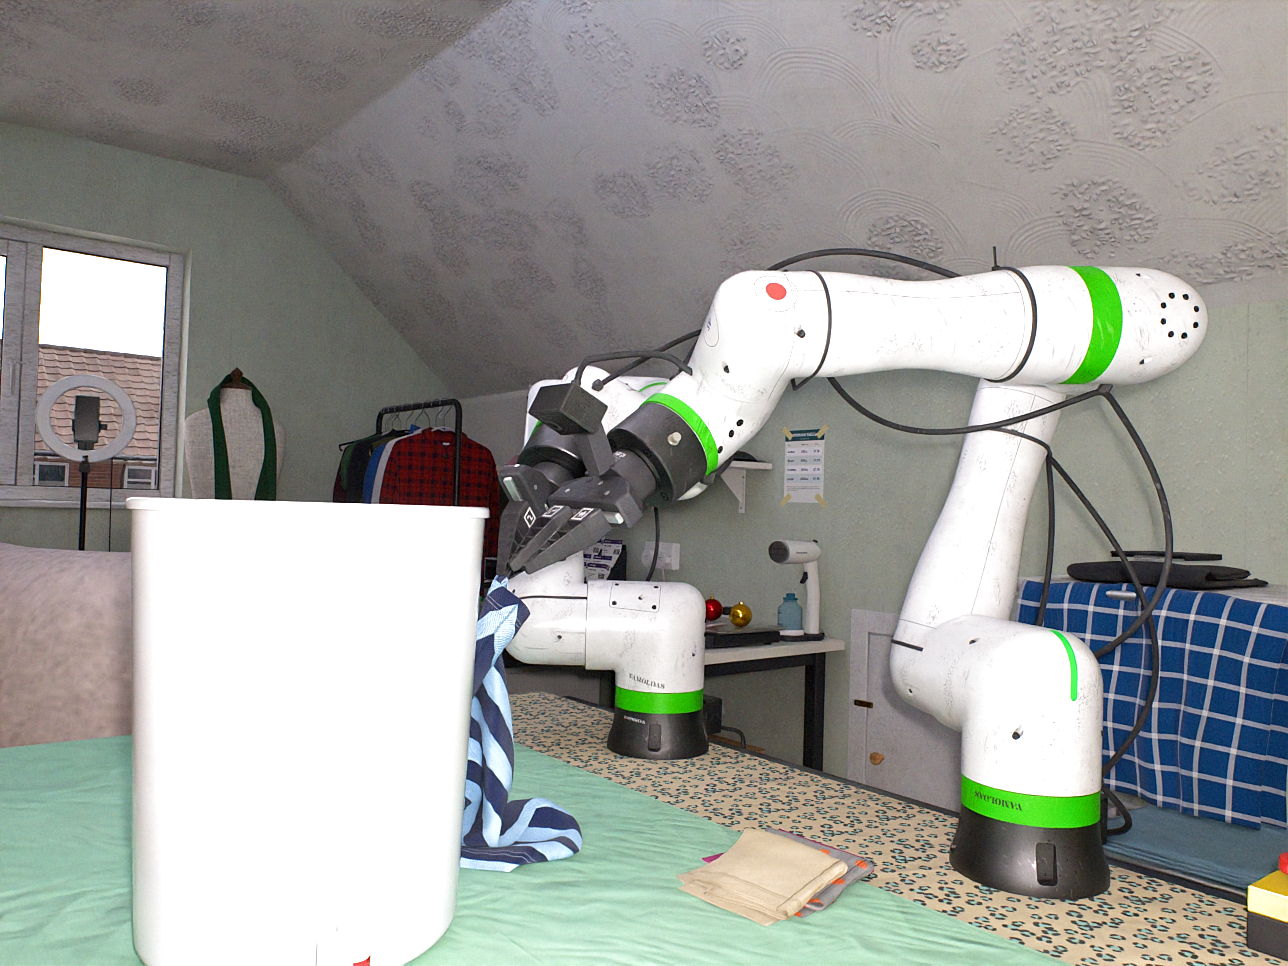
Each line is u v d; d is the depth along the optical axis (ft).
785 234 8.317
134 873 2.435
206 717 2.263
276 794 2.260
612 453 3.185
